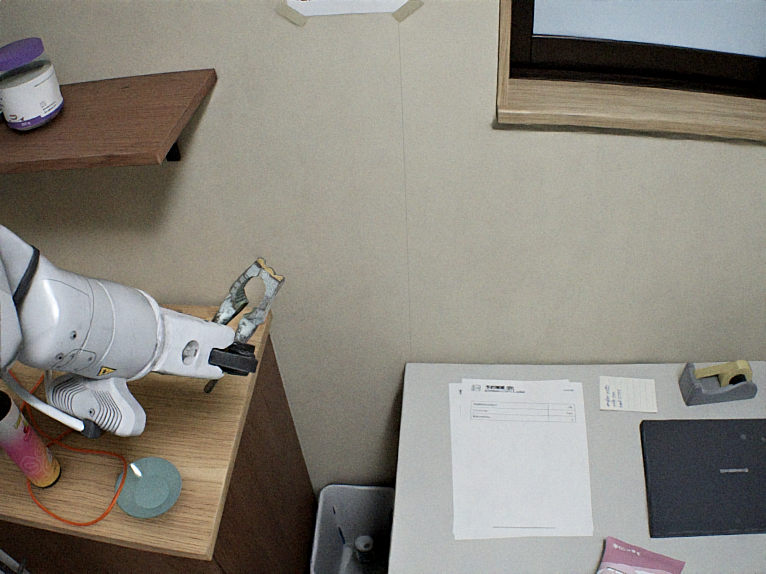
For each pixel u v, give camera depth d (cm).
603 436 98.8
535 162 85.3
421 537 88.0
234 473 89.5
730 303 99.7
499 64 75.5
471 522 89.1
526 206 90.3
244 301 61.4
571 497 90.7
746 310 100.5
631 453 95.8
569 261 96.5
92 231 100.0
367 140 85.2
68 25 74.9
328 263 100.7
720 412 99.7
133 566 82.7
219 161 89.1
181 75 78.0
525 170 86.3
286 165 88.9
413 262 99.2
